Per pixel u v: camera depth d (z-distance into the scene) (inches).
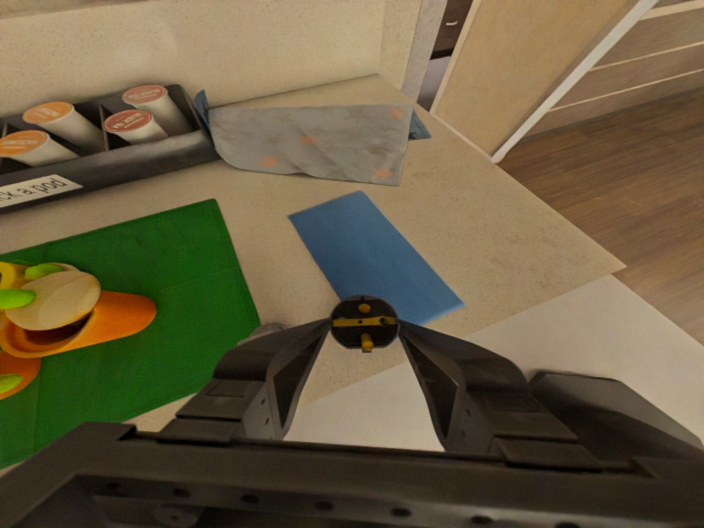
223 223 7.55
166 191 8.31
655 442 5.74
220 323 6.04
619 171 54.82
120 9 7.03
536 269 6.71
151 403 5.21
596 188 52.36
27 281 5.36
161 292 6.44
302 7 8.50
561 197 51.21
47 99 8.42
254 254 7.05
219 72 9.53
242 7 7.94
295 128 9.82
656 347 8.77
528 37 35.53
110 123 7.31
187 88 9.67
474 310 6.17
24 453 4.78
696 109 66.23
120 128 7.18
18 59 7.27
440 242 7.18
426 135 9.60
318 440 7.54
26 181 7.08
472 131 53.53
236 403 1.98
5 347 4.21
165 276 6.67
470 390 2.12
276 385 3.25
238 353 2.50
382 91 11.30
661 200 50.51
